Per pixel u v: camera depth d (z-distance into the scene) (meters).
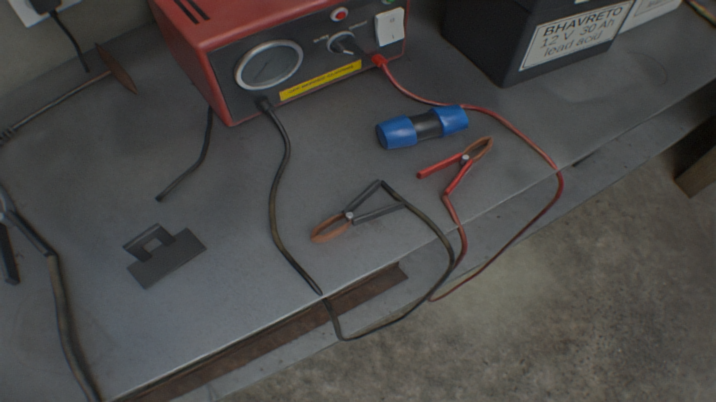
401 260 1.124
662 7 0.666
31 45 0.590
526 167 0.568
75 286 0.508
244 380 1.010
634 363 1.175
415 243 0.530
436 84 0.619
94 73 0.640
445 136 0.572
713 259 1.296
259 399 1.157
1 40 0.547
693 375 1.148
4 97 0.630
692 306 1.236
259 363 1.026
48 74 0.644
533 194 1.192
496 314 1.246
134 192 0.557
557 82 0.624
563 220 1.355
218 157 0.575
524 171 0.566
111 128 0.597
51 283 0.487
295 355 1.034
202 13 0.453
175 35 0.486
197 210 0.547
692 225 1.345
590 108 0.607
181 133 0.591
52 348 0.477
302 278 0.514
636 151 1.247
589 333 1.217
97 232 0.536
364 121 0.595
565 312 1.244
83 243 0.530
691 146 1.468
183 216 0.544
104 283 0.510
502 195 0.553
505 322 1.237
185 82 0.625
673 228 1.341
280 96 0.567
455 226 0.538
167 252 0.520
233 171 0.567
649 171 1.424
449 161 0.555
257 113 0.578
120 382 0.464
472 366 1.190
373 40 0.557
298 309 0.501
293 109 0.603
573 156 0.575
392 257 0.523
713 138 1.485
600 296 1.260
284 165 0.562
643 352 1.187
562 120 0.597
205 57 0.450
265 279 0.514
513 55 0.549
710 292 1.252
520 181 0.560
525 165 0.569
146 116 0.603
